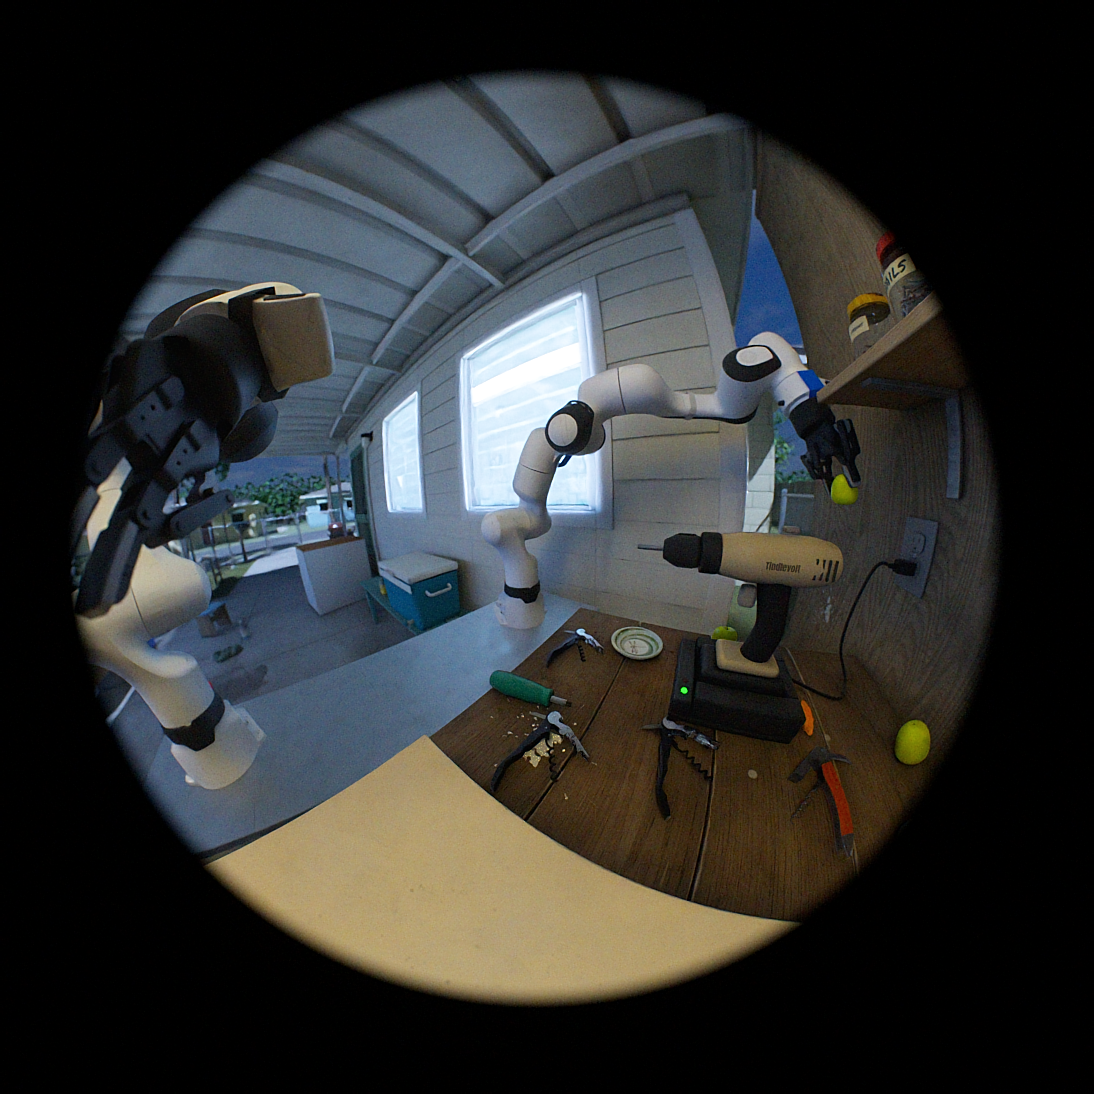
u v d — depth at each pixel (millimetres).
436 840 88
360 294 734
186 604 149
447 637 665
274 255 308
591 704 282
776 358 246
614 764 191
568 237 601
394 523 2119
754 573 199
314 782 191
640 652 369
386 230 448
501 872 72
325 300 692
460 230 531
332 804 91
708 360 539
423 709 394
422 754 159
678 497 697
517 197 409
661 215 410
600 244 585
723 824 99
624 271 585
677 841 99
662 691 286
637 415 719
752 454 2035
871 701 124
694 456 640
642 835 113
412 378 1542
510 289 881
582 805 151
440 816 106
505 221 482
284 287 91
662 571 772
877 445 184
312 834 63
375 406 2098
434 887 56
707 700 208
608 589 907
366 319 930
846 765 83
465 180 316
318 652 1426
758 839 72
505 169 292
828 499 364
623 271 587
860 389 129
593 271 644
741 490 568
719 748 177
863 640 200
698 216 385
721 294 435
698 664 282
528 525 676
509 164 274
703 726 211
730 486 586
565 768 194
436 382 1349
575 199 416
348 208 297
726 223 369
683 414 446
